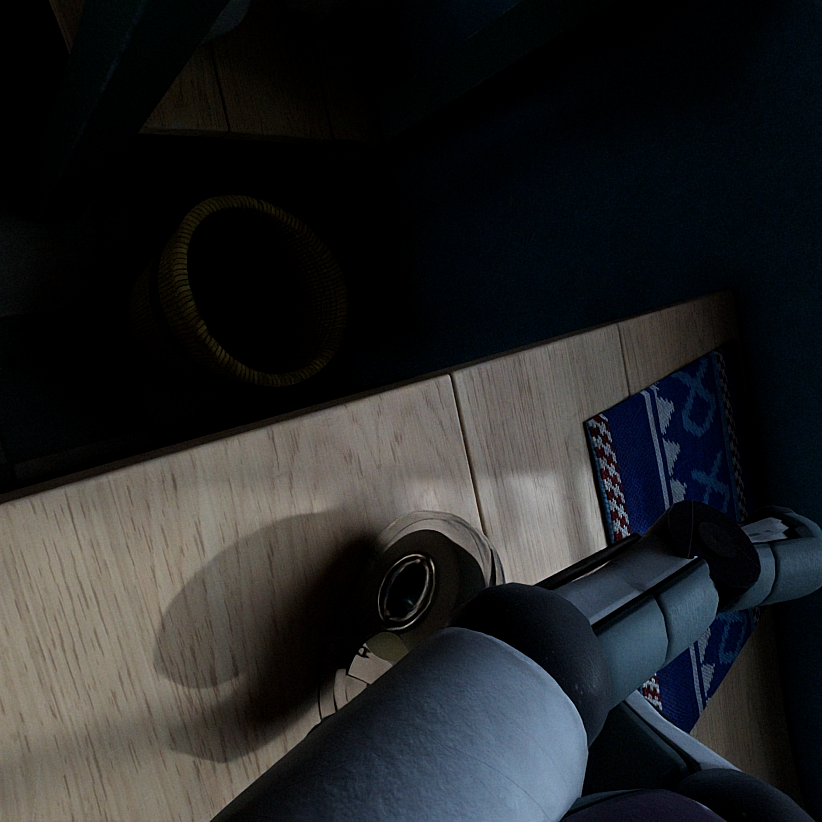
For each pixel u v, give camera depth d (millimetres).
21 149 816
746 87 566
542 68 689
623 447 423
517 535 346
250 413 1039
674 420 481
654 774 64
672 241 658
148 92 539
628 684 72
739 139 582
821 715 667
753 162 578
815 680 661
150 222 936
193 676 214
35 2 845
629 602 76
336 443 261
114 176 901
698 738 507
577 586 80
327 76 773
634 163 667
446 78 730
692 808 52
